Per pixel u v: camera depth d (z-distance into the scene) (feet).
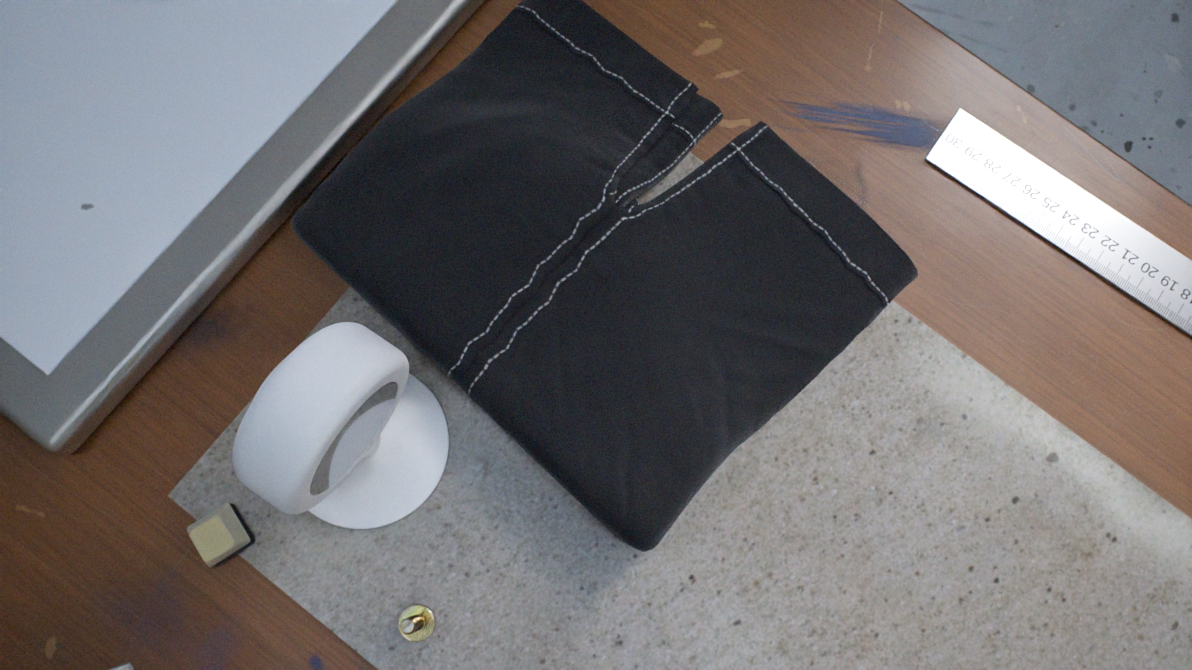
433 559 1.296
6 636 1.252
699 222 1.354
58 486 1.295
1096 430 1.383
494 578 1.294
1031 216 1.441
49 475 1.298
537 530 1.311
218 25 1.371
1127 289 1.424
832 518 1.334
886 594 1.315
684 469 1.257
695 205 1.358
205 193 1.317
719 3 1.498
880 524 1.335
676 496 1.244
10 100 1.332
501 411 1.262
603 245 1.301
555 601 1.292
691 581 1.306
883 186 1.447
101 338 1.272
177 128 1.335
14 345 1.261
